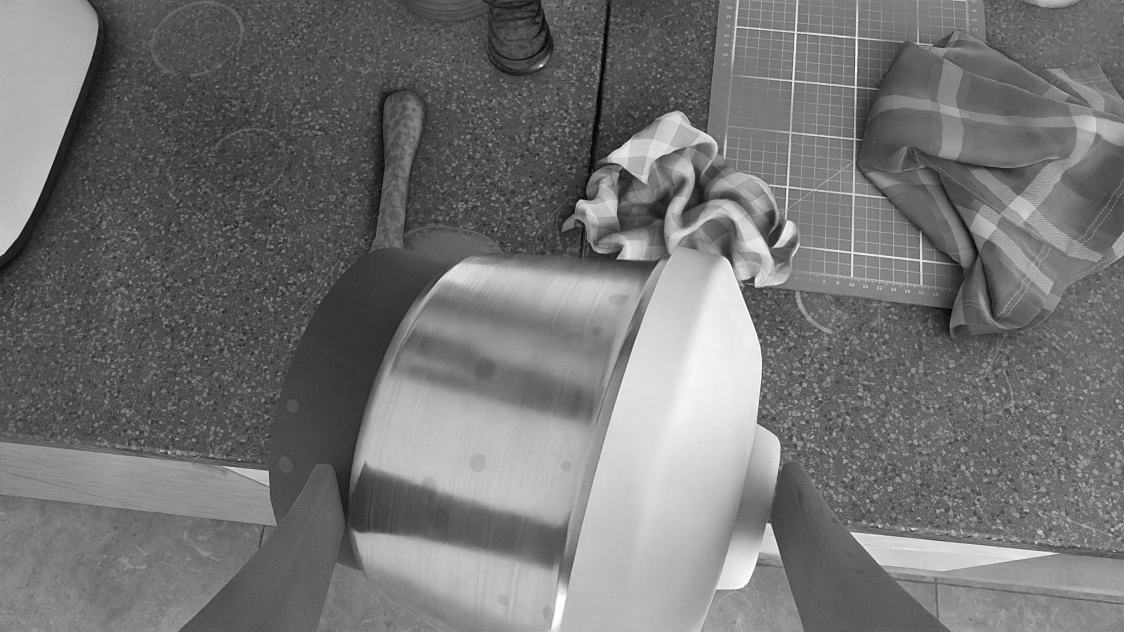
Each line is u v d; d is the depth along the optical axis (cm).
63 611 131.7
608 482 12.4
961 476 52.9
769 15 66.8
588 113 64.4
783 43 65.7
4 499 138.9
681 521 12.8
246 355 58.3
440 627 15.6
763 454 15.6
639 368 13.0
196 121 65.9
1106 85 62.9
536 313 14.6
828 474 53.4
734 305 15.1
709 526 13.3
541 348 14.0
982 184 58.5
